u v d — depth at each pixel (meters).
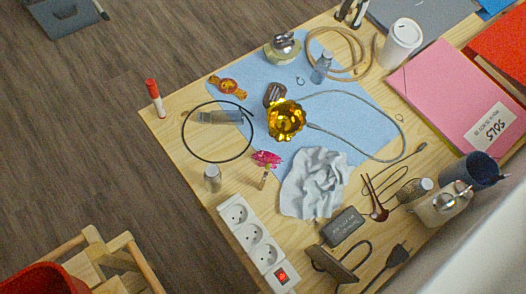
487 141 0.796
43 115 1.490
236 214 0.657
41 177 1.380
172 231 1.359
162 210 1.388
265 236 0.632
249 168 0.725
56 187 1.372
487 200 0.704
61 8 1.541
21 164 1.391
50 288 0.683
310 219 0.691
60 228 1.311
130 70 1.637
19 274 0.575
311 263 0.658
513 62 0.889
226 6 1.875
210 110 0.771
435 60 0.879
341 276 0.607
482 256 0.491
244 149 0.742
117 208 1.369
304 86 0.825
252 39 1.805
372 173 0.755
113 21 1.743
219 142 0.741
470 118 0.817
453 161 0.793
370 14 0.925
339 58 0.877
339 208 0.713
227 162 0.724
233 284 1.307
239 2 1.899
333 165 0.683
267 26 1.853
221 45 1.764
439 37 0.952
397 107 0.837
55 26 1.593
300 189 0.714
